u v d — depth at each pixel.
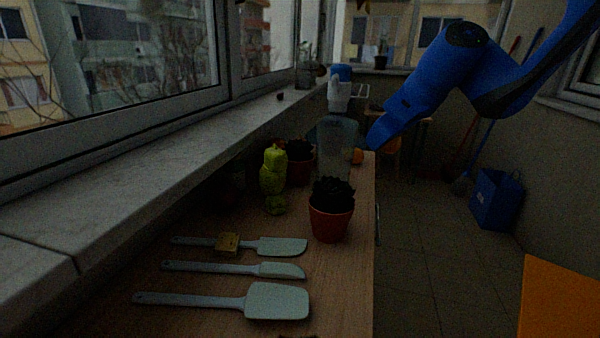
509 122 2.032
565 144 1.429
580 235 1.254
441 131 2.713
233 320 0.357
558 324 0.415
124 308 0.366
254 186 0.701
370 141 0.618
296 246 0.486
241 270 0.427
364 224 0.563
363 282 0.423
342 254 0.480
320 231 0.493
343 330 0.348
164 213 0.520
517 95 0.450
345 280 0.425
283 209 0.586
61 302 0.343
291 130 1.360
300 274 0.423
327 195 0.469
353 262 0.462
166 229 0.532
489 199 1.804
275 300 0.374
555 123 1.528
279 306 0.365
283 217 0.579
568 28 0.382
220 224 0.549
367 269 0.448
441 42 0.451
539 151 1.638
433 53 0.467
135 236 0.455
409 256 1.609
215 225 0.546
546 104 1.576
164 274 0.424
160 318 0.355
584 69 1.525
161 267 0.432
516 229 1.763
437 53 0.460
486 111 0.490
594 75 1.704
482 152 2.429
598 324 0.416
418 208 2.101
